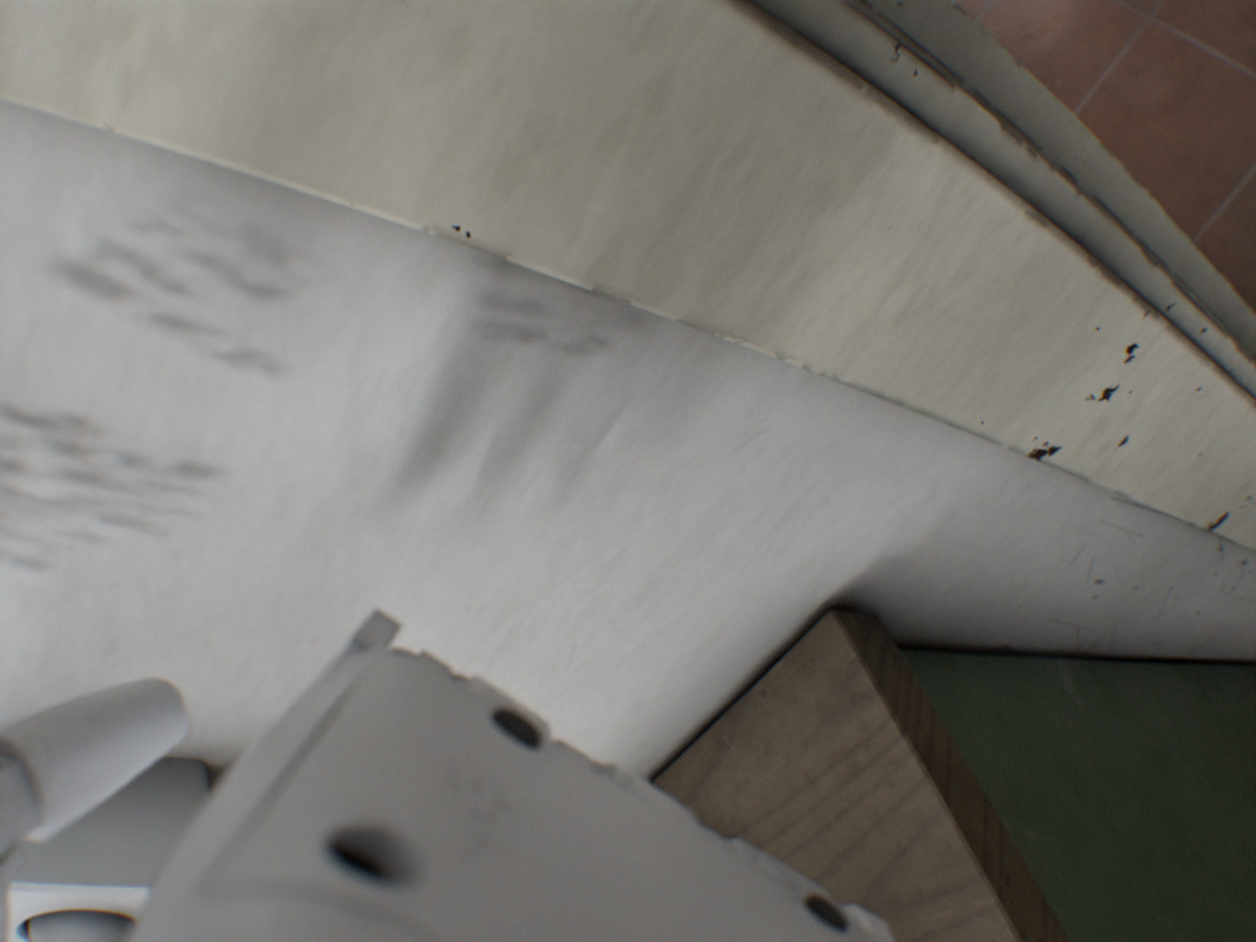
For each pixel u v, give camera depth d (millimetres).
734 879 83
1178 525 429
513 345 207
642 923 61
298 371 191
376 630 96
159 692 109
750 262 197
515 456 232
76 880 227
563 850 65
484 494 238
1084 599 449
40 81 120
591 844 69
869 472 292
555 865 62
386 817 54
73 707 98
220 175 154
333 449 210
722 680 363
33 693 232
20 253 148
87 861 234
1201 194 1042
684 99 163
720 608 321
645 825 83
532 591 276
